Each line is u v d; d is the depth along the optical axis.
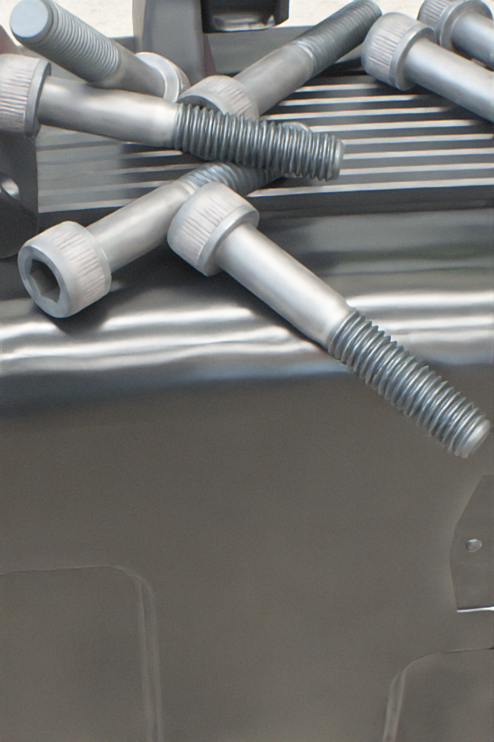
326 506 0.308
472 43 0.315
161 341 0.281
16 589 0.328
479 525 0.316
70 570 0.324
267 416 0.288
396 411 0.288
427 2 0.322
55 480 0.298
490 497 0.309
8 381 0.282
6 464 0.294
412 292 0.282
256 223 0.283
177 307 0.282
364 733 0.372
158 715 0.362
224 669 0.349
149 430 0.289
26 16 0.250
